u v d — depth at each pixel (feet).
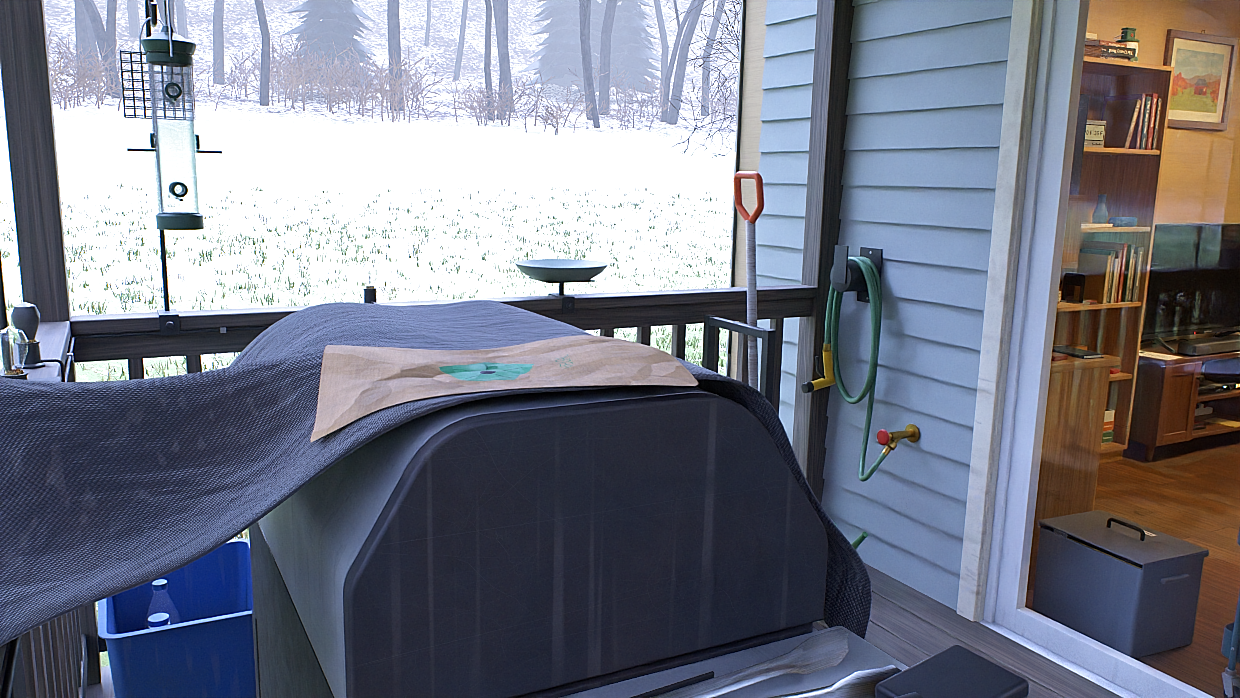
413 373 2.707
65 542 2.320
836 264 10.037
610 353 2.829
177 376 2.647
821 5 10.242
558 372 2.730
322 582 2.512
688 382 2.534
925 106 9.366
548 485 2.416
